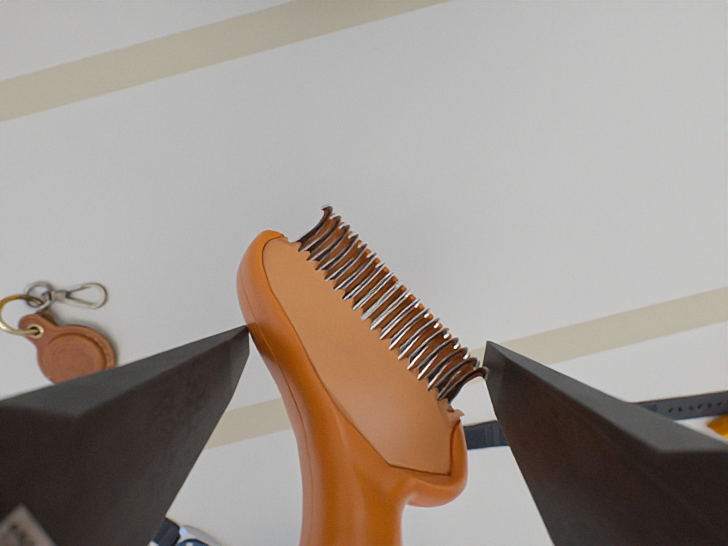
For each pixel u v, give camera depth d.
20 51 0.204
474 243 0.216
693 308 0.221
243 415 0.227
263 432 0.228
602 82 0.207
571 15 0.203
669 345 0.223
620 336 0.222
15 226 0.215
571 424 0.068
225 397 0.092
